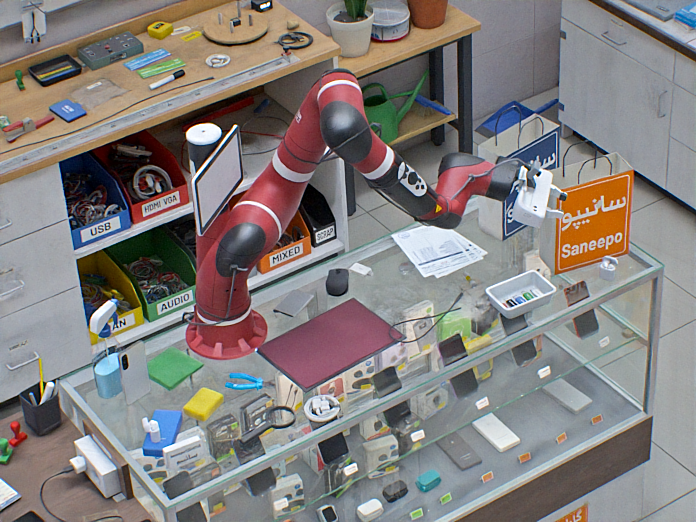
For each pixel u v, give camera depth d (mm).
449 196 4261
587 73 6543
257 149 5994
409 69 6664
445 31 6339
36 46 5675
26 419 4288
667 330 5893
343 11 6246
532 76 7067
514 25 6870
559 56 7101
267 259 6069
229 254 4213
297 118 4198
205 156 4106
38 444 4253
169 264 6130
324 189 6178
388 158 4067
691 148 6185
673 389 5652
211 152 4143
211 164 4118
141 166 5886
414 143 6870
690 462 5378
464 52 6437
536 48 7003
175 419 4188
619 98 6432
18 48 5640
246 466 4094
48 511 4061
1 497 4095
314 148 4222
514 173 4307
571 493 4892
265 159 5942
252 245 4209
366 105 6491
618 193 4534
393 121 6464
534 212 4245
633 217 6422
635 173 6629
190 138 4094
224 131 6088
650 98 6276
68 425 4303
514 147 4747
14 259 5397
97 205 5633
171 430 4157
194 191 4056
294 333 4457
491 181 4292
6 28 5579
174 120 6128
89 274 6037
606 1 6253
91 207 5582
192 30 5865
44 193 5341
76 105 5489
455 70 6805
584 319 4795
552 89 7165
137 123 5411
